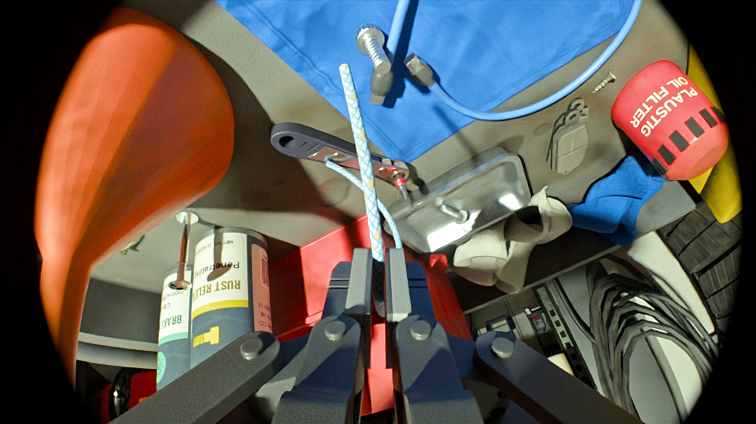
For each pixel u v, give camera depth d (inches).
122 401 110.34
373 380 19.91
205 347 8.34
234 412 2.82
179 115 5.34
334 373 2.45
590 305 29.79
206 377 2.34
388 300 3.33
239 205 9.83
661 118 8.46
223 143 6.71
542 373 2.45
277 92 6.99
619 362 23.04
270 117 7.49
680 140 7.98
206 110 5.86
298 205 10.59
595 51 8.03
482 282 16.76
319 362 2.54
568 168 11.54
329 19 5.90
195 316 9.02
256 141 7.97
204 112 5.83
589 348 29.15
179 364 9.81
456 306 18.15
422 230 14.11
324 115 7.86
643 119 9.05
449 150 10.18
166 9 4.86
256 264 10.47
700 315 33.48
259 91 6.84
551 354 189.82
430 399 2.06
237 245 10.31
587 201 13.89
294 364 2.74
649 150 9.25
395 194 11.47
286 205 10.43
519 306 198.77
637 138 9.62
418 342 2.76
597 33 7.49
